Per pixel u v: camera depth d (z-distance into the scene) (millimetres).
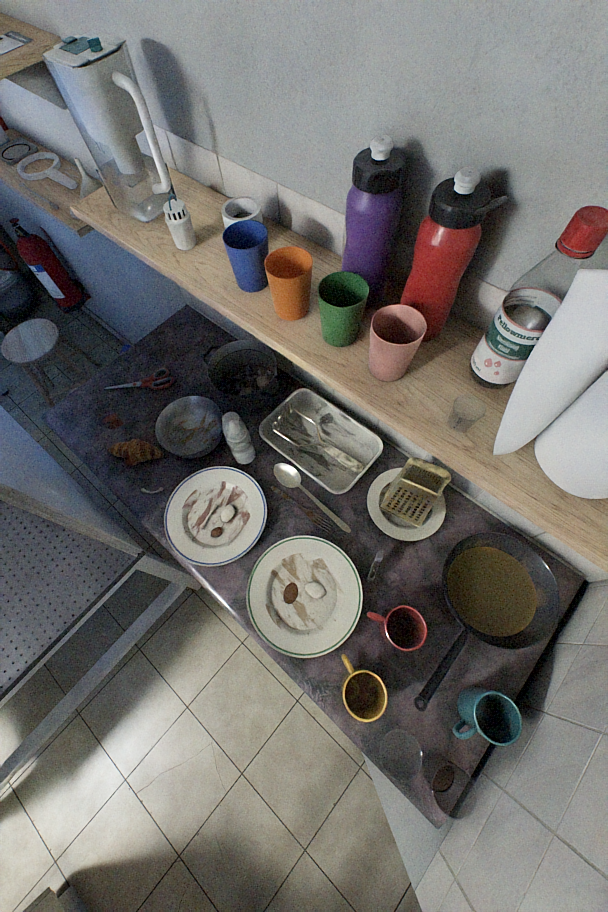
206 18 508
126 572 1071
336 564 840
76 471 2027
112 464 1008
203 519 923
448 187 400
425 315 504
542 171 382
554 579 779
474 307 544
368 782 1401
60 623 999
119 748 1489
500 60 346
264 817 1376
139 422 1060
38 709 1562
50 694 1583
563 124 348
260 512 906
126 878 1327
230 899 1289
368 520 904
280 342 569
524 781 599
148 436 1039
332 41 426
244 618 827
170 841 1362
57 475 1021
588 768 514
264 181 645
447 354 542
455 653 723
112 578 1042
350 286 524
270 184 640
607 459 375
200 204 727
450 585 827
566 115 342
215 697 1545
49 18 721
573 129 345
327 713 749
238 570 871
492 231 454
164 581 1754
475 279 512
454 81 379
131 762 1468
